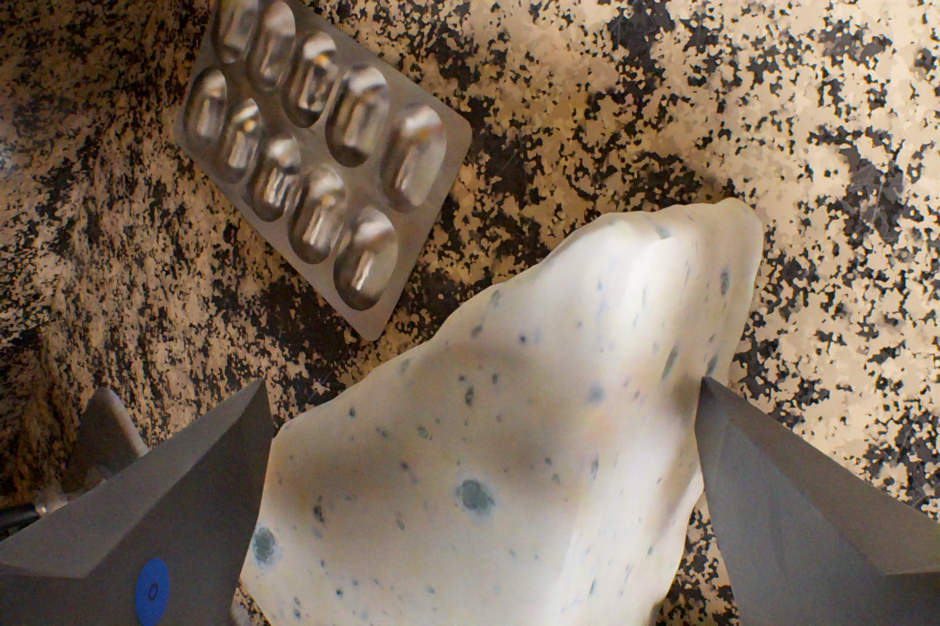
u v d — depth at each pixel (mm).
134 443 287
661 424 117
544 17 162
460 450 106
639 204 156
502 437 100
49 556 74
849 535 77
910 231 124
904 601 64
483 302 100
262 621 258
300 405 226
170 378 268
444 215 186
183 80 241
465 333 101
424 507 110
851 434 136
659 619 166
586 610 110
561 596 102
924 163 121
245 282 234
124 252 277
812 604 83
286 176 211
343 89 192
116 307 286
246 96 222
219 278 242
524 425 97
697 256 103
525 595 104
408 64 186
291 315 223
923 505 128
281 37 206
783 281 141
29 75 227
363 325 205
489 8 170
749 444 102
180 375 264
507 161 173
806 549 86
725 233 117
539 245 172
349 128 193
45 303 318
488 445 102
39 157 257
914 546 73
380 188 191
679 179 150
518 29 167
